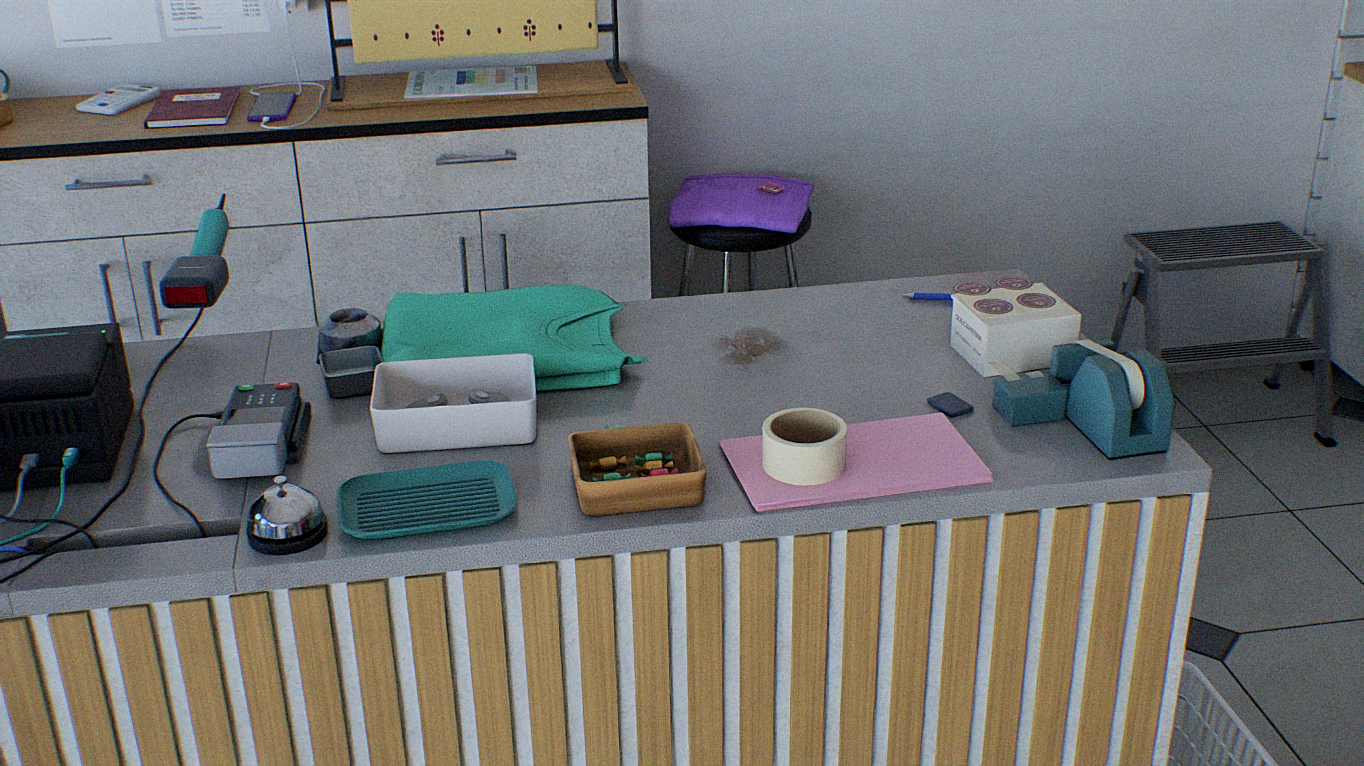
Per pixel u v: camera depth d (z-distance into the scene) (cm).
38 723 163.1
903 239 372.2
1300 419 377.7
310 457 179.9
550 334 203.8
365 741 172.1
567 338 204.9
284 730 168.7
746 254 367.1
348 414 189.4
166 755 167.6
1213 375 399.8
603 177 317.2
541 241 321.0
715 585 169.8
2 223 300.9
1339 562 321.7
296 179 306.7
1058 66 359.4
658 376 197.3
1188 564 179.6
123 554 161.9
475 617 166.4
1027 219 375.4
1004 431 182.7
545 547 164.1
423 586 163.7
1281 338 402.4
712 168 356.2
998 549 175.1
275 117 306.3
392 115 308.3
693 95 347.9
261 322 318.5
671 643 173.2
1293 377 398.1
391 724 170.7
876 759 185.7
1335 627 301.5
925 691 182.3
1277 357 359.7
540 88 319.6
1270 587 314.0
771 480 171.9
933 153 363.7
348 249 314.8
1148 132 370.6
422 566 162.6
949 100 358.6
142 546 163.3
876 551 171.4
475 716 172.2
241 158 303.1
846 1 344.3
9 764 165.7
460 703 172.0
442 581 163.8
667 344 205.8
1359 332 372.8
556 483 173.6
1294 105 374.0
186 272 192.6
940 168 365.7
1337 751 269.2
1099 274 385.4
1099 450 178.1
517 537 163.6
